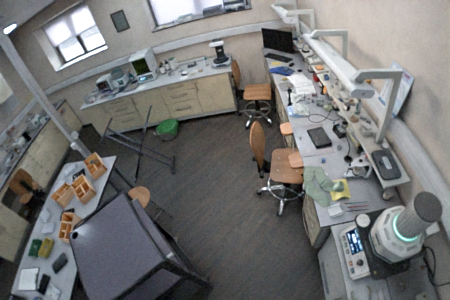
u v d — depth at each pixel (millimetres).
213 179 2649
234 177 2605
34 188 2517
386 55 1103
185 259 1806
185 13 3018
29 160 2815
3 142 2699
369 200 1216
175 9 2960
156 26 3199
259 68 3521
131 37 3038
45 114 3501
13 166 2478
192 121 3590
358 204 1221
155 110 3369
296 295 1542
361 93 927
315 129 1731
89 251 1108
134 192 2081
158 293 1208
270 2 2706
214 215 2294
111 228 1211
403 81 983
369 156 1223
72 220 1599
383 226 827
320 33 1392
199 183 2649
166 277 1285
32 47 2877
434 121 793
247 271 1795
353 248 981
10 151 2828
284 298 1548
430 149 848
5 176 2344
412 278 804
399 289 762
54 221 1635
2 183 2232
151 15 3017
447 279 636
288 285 1623
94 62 3295
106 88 3348
